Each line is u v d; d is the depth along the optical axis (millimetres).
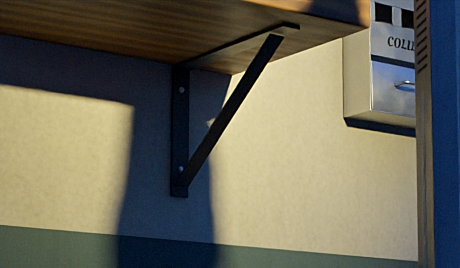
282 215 2485
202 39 2207
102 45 2247
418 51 1523
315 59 2586
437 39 1473
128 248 2268
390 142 2676
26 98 2196
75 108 2249
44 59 2226
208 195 2390
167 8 2033
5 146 2162
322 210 2545
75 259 2204
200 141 2395
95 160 2259
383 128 2669
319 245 2529
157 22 2108
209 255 2367
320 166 2557
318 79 2583
